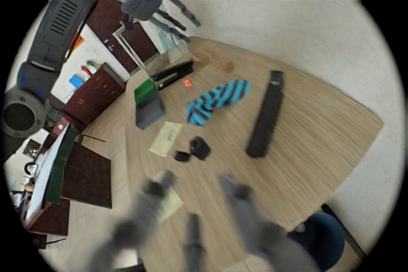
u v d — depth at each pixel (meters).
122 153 1.639
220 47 0.540
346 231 0.415
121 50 2.602
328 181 0.161
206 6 0.469
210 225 0.201
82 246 1.059
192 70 0.490
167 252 0.195
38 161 1.414
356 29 0.124
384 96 0.136
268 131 0.205
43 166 0.986
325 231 0.453
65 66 2.109
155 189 0.081
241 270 0.587
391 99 0.124
